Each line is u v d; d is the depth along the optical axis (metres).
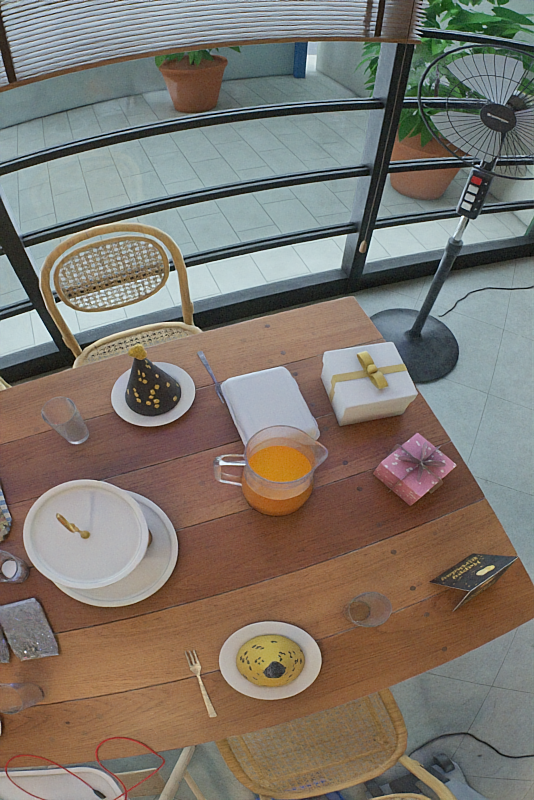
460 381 1.953
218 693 0.738
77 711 0.700
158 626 0.802
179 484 0.947
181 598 0.832
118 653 0.770
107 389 1.053
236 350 1.109
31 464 0.959
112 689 0.731
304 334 1.135
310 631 0.804
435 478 0.887
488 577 0.722
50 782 0.610
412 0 0.841
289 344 1.120
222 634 0.799
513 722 1.236
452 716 1.272
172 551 0.861
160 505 0.924
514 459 1.776
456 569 0.838
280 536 0.898
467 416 1.871
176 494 0.937
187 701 0.727
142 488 0.941
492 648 1.401
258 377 0.991
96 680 0.738
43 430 0.999
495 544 0.885
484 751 1.181
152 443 0.991
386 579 0.855
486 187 1.209
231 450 0.986
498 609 0.815
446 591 0.840
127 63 3.049
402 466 0.899
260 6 0.786
